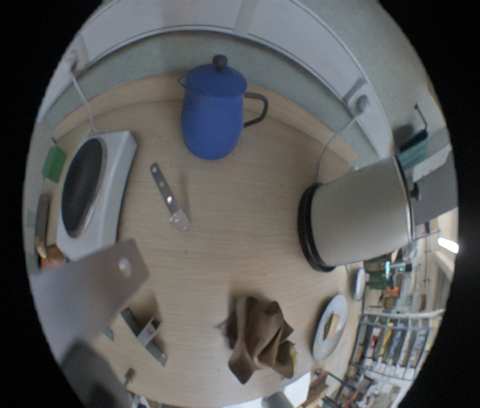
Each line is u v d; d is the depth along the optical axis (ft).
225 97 0.410
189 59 0.549
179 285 0.552
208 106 0.441
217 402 0.414
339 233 0.531
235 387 0.480
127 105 0.614
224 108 0.466
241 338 0.509
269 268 0.702
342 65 0.371
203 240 0.633
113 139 0.390
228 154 0.737
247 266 0.670
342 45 0.257
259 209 0.755
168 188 0.617
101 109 0.470
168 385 0.367
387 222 0.276
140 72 0.484
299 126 1.007
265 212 0.762
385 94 0.347
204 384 0.441
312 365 0.635
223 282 0.619
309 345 0.668
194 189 0.668
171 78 0.579
